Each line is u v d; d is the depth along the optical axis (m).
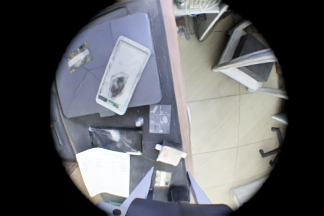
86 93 0.221
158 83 0.216
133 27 0.188
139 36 0.193
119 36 0.192
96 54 0.201
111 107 0.223
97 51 0.199
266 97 0.992
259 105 1.014
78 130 0.270
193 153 1.156
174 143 0.271
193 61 0.918
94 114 0.257
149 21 0.204
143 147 0.280
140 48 0.192
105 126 0.265
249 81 0.812
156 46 0.218
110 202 0.335
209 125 1.071
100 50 0.199
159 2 0.193
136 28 0.189
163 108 0.250
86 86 0.217
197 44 0.881
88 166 0.264
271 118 1.051
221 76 0.948
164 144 0.252
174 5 0.444
